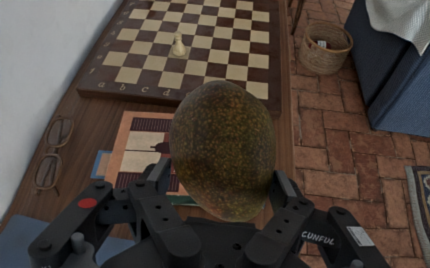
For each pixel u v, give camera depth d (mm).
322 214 138
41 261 79
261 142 150
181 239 90
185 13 585
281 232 105
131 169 358
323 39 1909
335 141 1408
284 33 598
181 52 499
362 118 1507
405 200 1229
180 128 152
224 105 147
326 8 2167
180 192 343
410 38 964
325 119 1489
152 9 590
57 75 445
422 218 1167
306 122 1471
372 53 1402
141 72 475
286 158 416
